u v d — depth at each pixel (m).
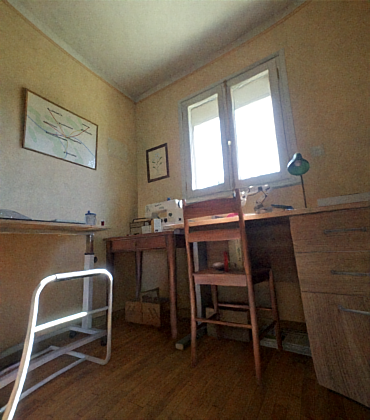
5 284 1.468
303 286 1.047
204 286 1.710
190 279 1.286
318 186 1.611
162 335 1.644
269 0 1.870
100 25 1.955
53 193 1.788
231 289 1.851
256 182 1.832
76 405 0.994
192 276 1.287
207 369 1.159
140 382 1.084
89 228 1.583
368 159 1.486
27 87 1.759
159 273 2.269
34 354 1.470
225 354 1.307
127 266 2.307
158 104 2.582
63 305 1.734
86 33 2.017
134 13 1.873
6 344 1.456
